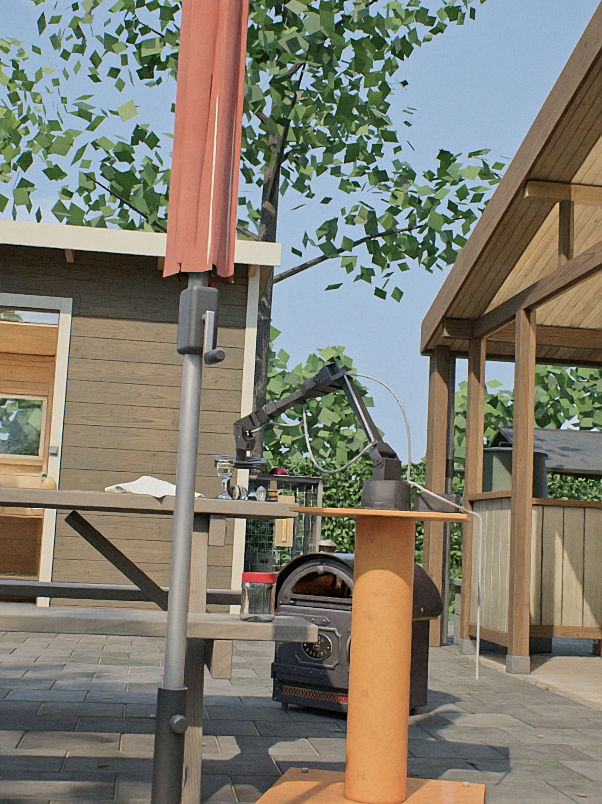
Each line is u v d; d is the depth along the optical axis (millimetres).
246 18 2209
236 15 2182
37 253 6986
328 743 3524
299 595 4158
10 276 6944
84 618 2520
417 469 10834
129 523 6866
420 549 10840
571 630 6780
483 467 7171
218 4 2169
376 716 2715
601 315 6879
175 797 2007
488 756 3444
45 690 4368
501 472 7102
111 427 6922
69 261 6992
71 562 6789
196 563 2991
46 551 6761
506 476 7088
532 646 7037
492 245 6111
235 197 2169
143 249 6751
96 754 3178
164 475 6934
